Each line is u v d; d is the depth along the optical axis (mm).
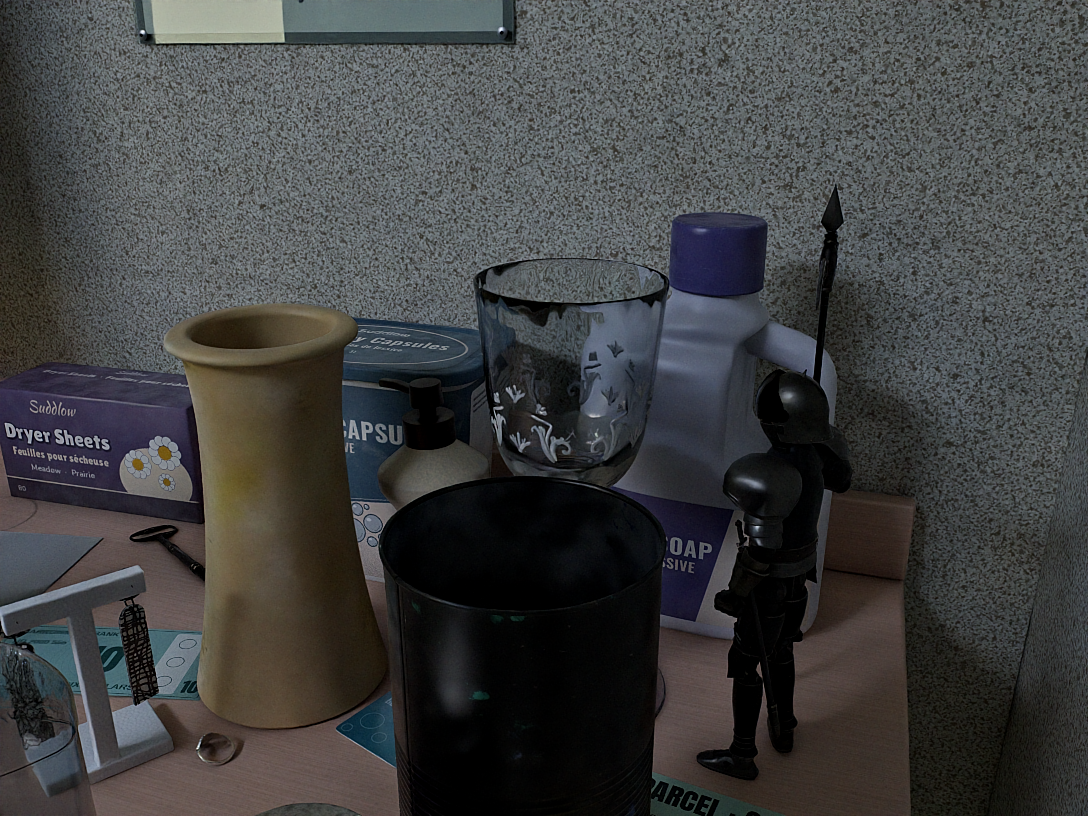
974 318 639
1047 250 611
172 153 792
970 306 637
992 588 697
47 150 830
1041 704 633
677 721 554
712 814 486
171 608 663
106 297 865
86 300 873
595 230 701
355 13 700
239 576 527
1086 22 563
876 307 657
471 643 305
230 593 533
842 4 601
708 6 626
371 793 500
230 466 508
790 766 519
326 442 523
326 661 547
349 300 786
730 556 602
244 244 799
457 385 621
